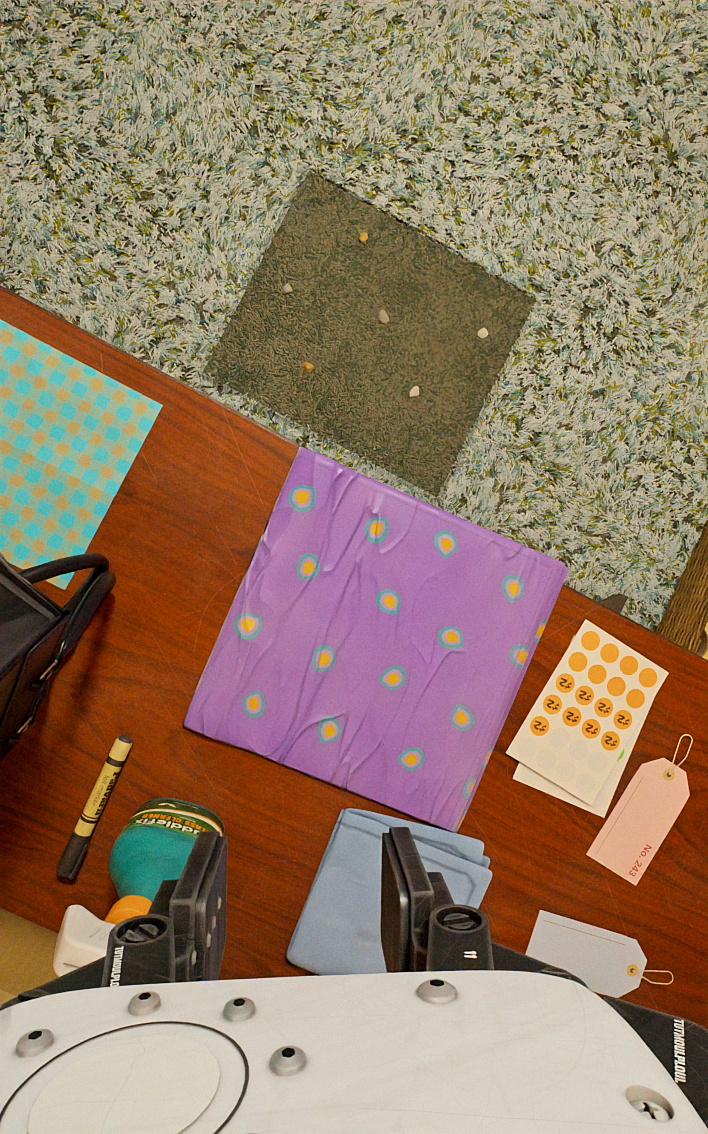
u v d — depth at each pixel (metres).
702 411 1.452
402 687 0.622
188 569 0.607
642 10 1.434
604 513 1.424
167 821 0.547
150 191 1.329
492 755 0.635
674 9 1.448
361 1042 0.086
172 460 0.606
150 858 0.494
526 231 1.407
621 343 1.424
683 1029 0.114
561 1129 0.073
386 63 1.377
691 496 1.449
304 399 1.354
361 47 1.373
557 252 1.412
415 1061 0.082
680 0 1.442
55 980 0.121
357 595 0.618
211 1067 0.080
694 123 1.443
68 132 1.317
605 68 1.424
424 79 1.383
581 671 0.641
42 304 1.315
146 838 0.515
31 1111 0.074
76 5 1.314
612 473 1.424
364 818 0.608
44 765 0.594
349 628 0.617
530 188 1.407
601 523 1.421
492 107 1.407
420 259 1.378
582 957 0.641
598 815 0.645
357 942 0.606
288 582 0.607
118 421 0.600
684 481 1.443
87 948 0.384
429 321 1.380
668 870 0.652
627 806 0.646
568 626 0.643
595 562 1.420
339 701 0.616
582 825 0.643
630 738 0.648
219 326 1.341
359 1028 0.089
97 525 0.598
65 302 1.314
